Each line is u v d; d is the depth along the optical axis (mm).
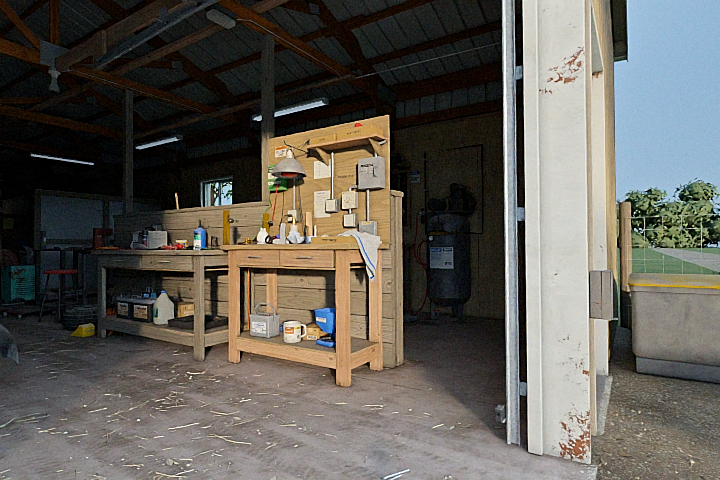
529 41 1788
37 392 2577
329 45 5346
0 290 6571
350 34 4957
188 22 5400
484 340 3891
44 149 8650
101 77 4974
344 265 2649
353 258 2705
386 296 3055
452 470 1650
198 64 6177
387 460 1730
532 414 1773
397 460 1730
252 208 3827
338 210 3253
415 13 4668
